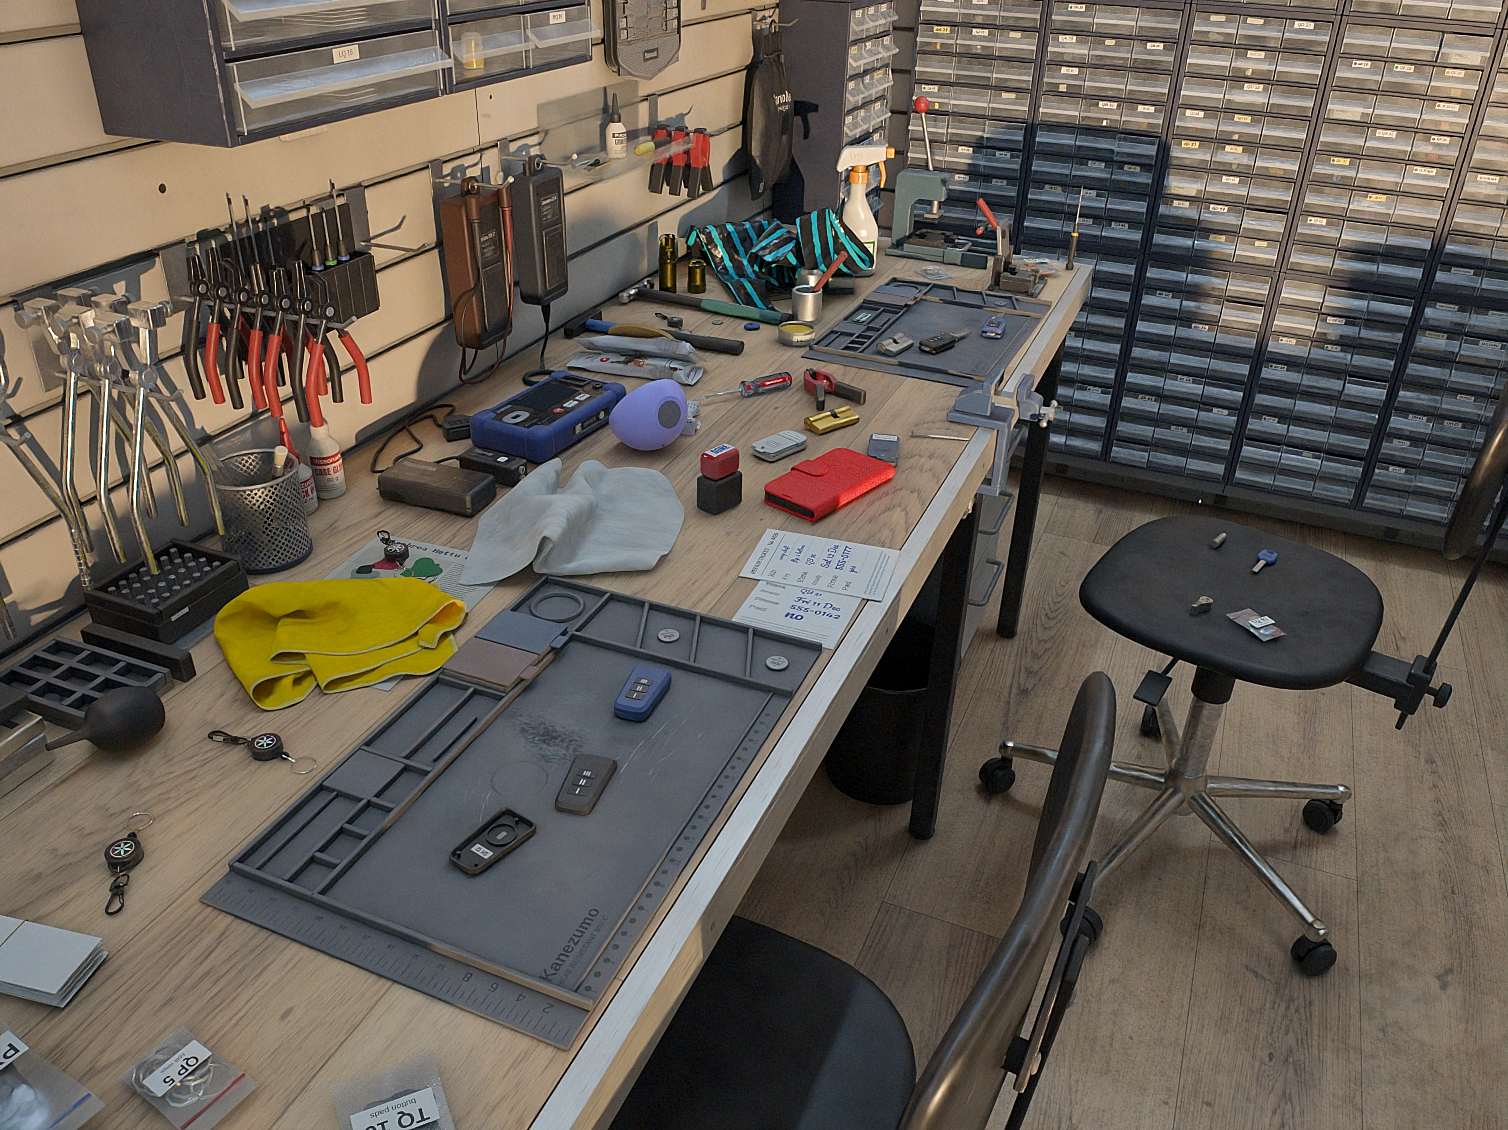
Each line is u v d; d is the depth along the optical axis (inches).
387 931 30.66
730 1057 42.09
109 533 40.47
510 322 60.59
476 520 50.56
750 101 86.96
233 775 36.06
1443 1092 63.17
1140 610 66.91
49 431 40.57
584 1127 26.88
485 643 41.29
